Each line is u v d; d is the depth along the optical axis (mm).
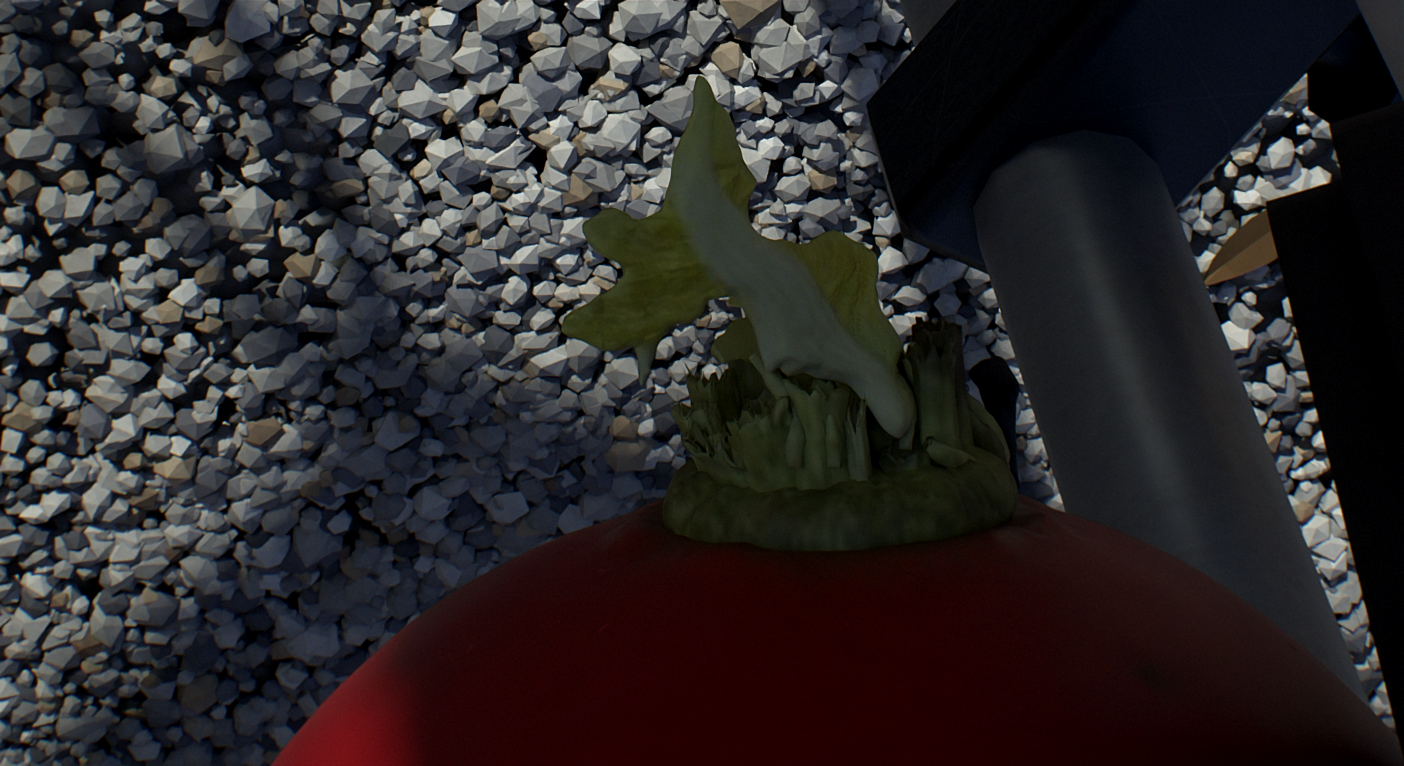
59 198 1158
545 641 93
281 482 1265
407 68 1158
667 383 1269
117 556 1270
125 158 1155
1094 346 414
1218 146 446
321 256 1199
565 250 1216
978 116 442
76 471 1238
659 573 94
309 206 1203
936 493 95
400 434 1255
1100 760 87
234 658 1322
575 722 89
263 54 1158
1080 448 407
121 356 1207
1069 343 417
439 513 1284
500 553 1317
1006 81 439
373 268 1207
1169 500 394
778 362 94
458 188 1190
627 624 92
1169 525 391
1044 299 424
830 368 95
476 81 1164
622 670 90
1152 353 411
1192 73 438
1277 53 438
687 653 90
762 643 90
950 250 451
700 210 93
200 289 1196
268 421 1243
